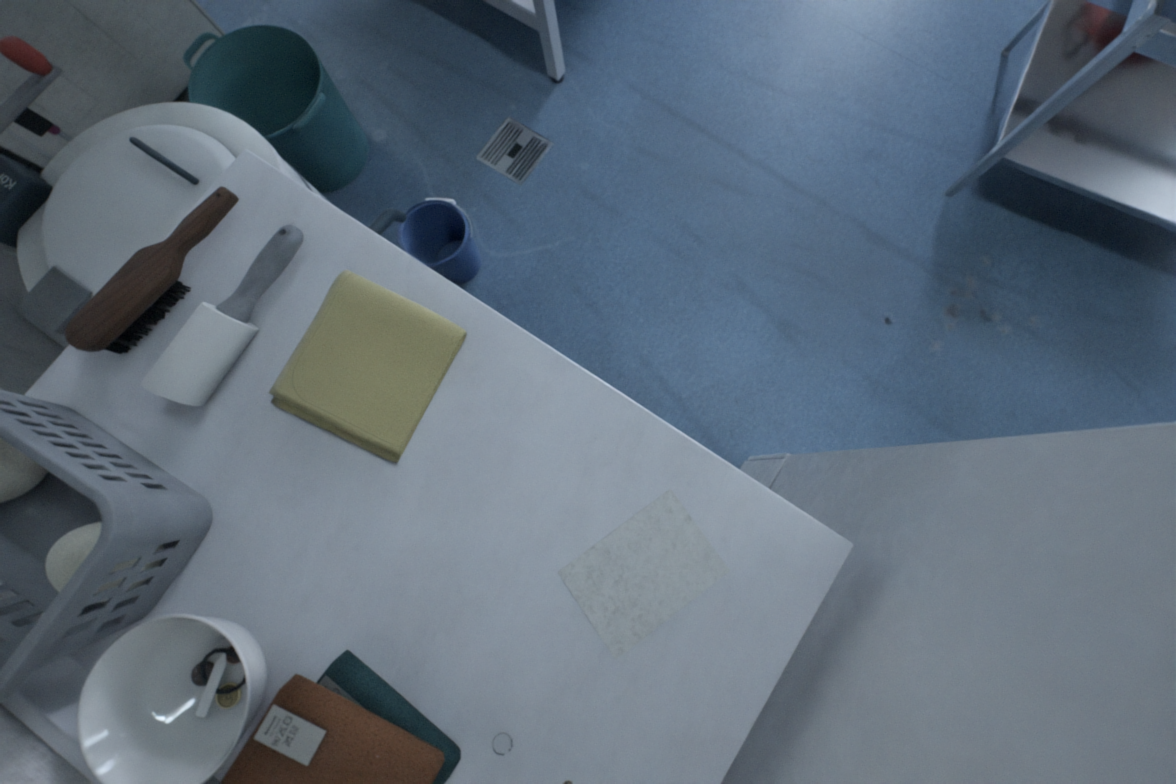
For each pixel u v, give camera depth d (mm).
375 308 487
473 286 1462
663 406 1394
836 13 1631
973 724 289
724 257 1476
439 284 510
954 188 1470
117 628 419
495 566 459
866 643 421
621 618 449
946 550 399
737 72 1592
